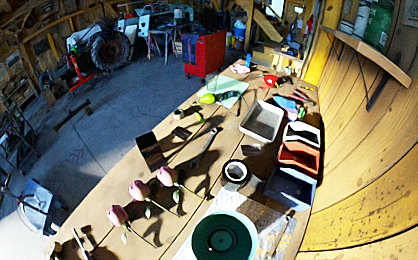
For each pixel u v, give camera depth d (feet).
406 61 0.298
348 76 1.461
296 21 14.715
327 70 2.630
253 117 2.329
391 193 0.339
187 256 1.042
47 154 4.642
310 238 0.975
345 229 0.606
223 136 2.075
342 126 1.389
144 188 1.368
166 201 1.439
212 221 1.189
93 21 12.635
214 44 7.268
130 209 1.335
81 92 8.523
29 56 6.956
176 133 2.103
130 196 1.441
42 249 1.669
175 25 10.302
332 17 1.992
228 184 1.403
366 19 0.555
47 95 7.086
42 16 5.960
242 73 3.432
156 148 1.698
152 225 1.242
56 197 3.069
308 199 1.251
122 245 1.039
